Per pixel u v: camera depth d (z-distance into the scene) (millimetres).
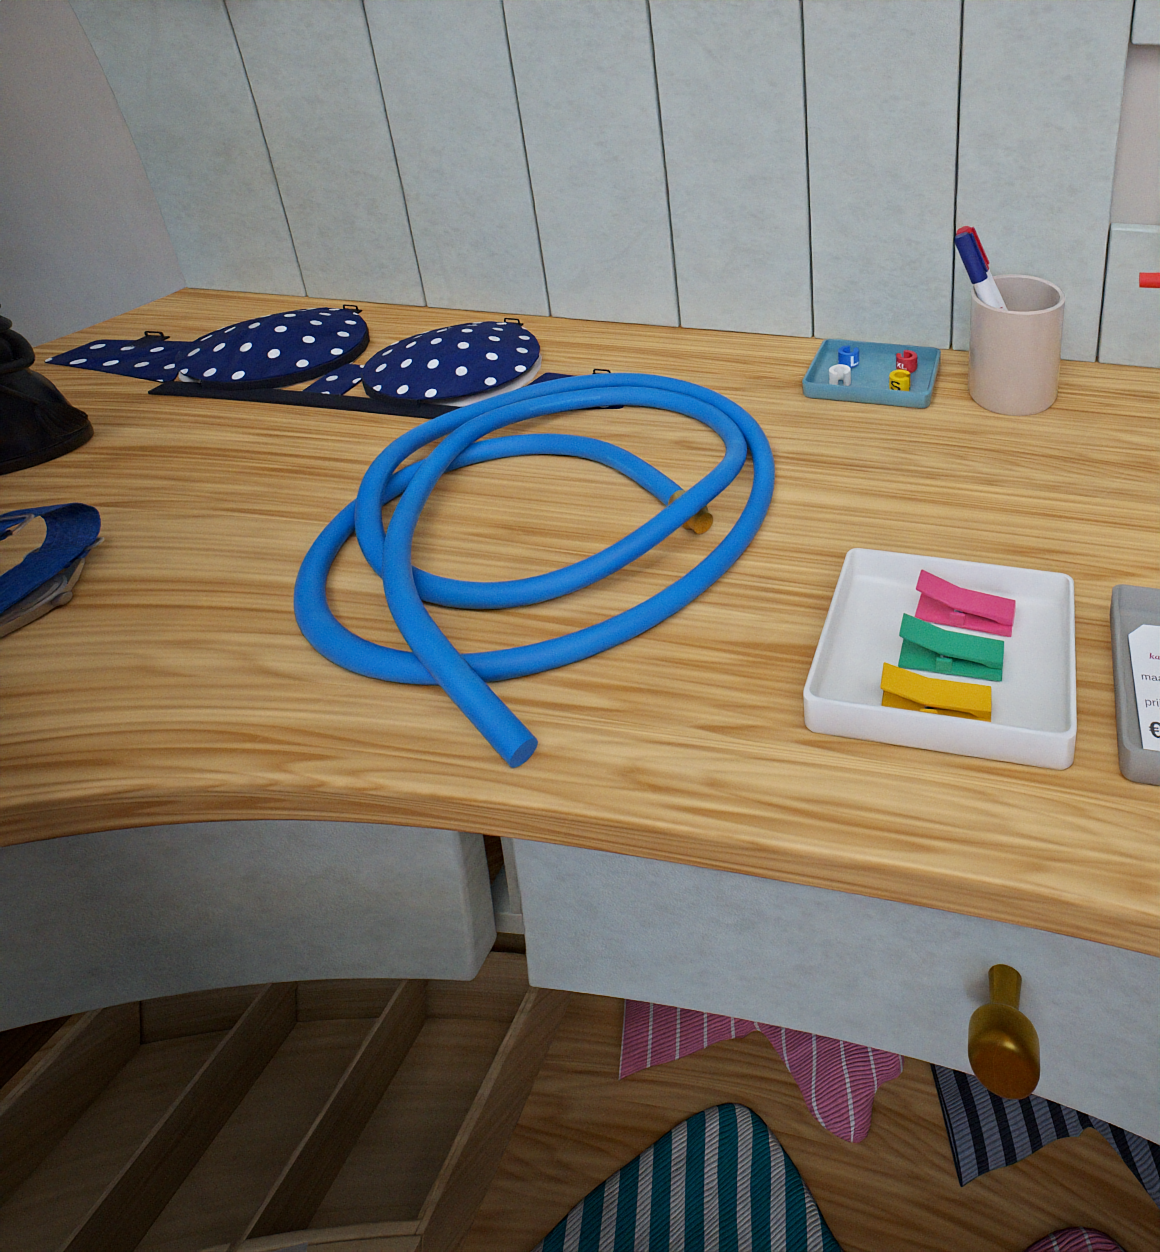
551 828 408
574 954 477
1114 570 539
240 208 845
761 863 394
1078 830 395
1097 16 660
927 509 587
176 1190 814
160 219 883
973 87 693
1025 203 720
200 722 452
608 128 756
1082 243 725
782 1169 760
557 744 431
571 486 609
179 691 468
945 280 757
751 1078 803
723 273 789
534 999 788
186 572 540
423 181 803
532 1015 789
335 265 852
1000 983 422
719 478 568
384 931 490
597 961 476
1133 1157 771
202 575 537
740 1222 743
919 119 709
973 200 727
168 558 551
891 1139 776
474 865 478
